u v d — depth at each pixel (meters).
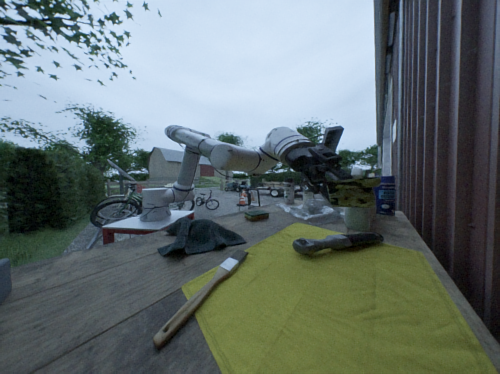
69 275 0.231
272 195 5.654
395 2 1.222
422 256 0.265
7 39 1.823
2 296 0.178
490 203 0.189
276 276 0.218
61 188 2.115
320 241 0.285
